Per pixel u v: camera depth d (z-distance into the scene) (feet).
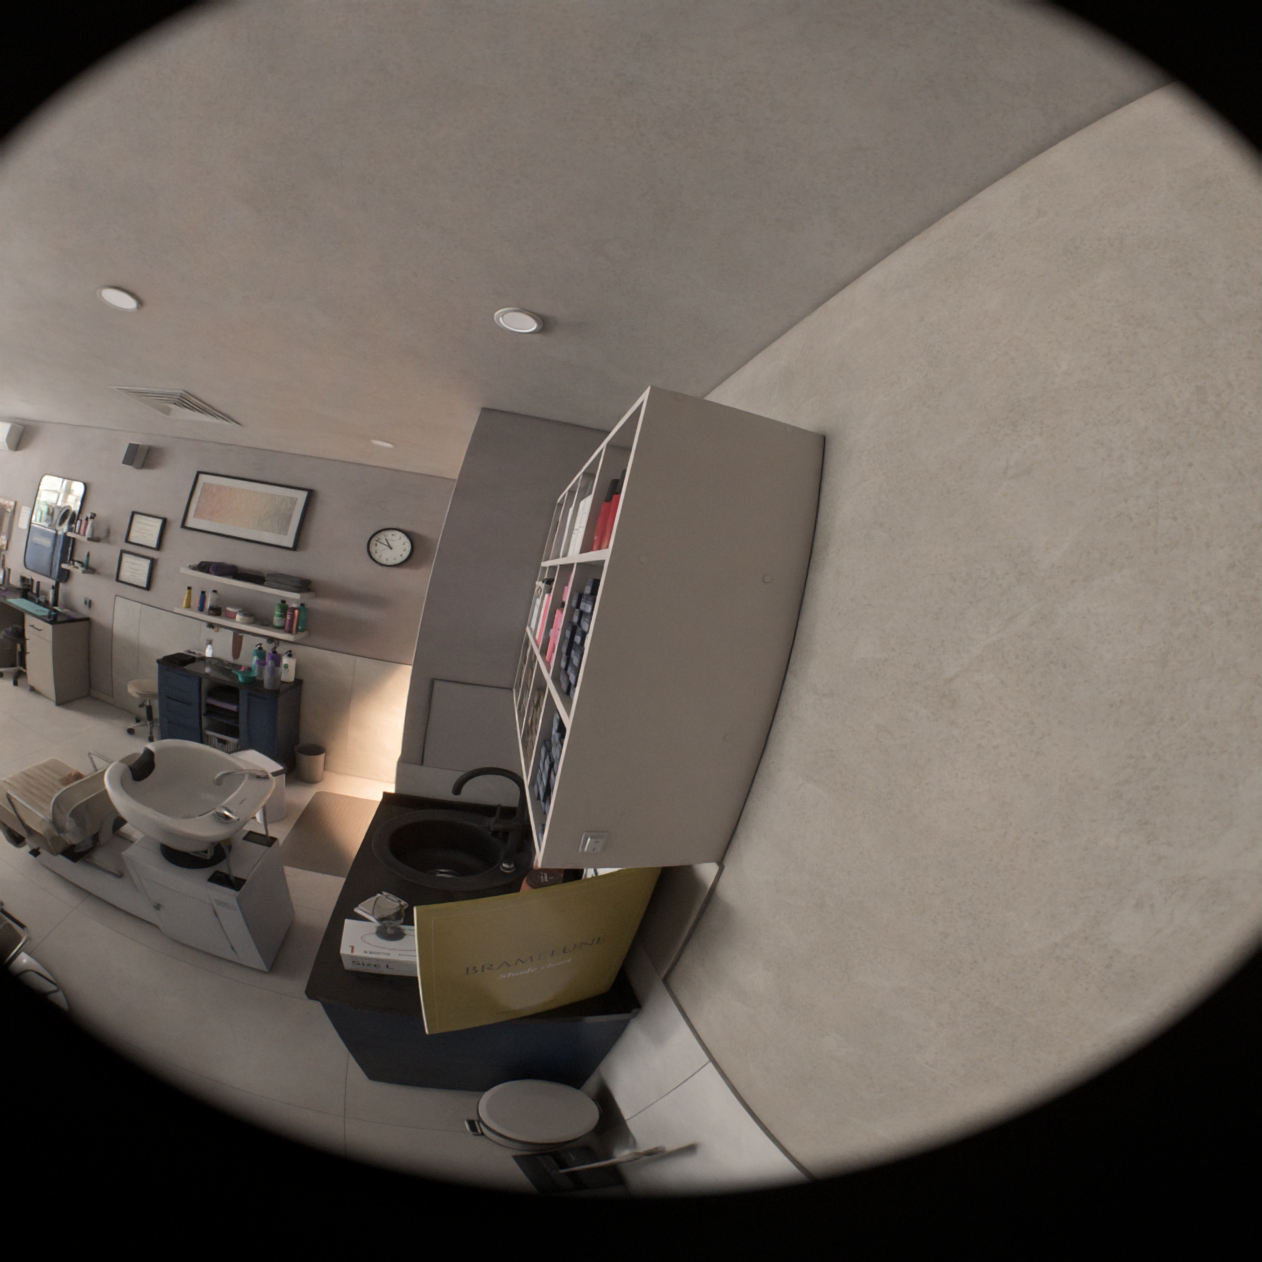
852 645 1.534
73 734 4.555
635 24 0.487
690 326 2.686
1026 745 0.778
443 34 0.472
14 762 2.518
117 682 6.710
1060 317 0.815
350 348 3.408
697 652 1.765
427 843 3.860
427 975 1.125
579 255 2.056
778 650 1.856
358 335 3.154
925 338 1.398
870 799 1.176
